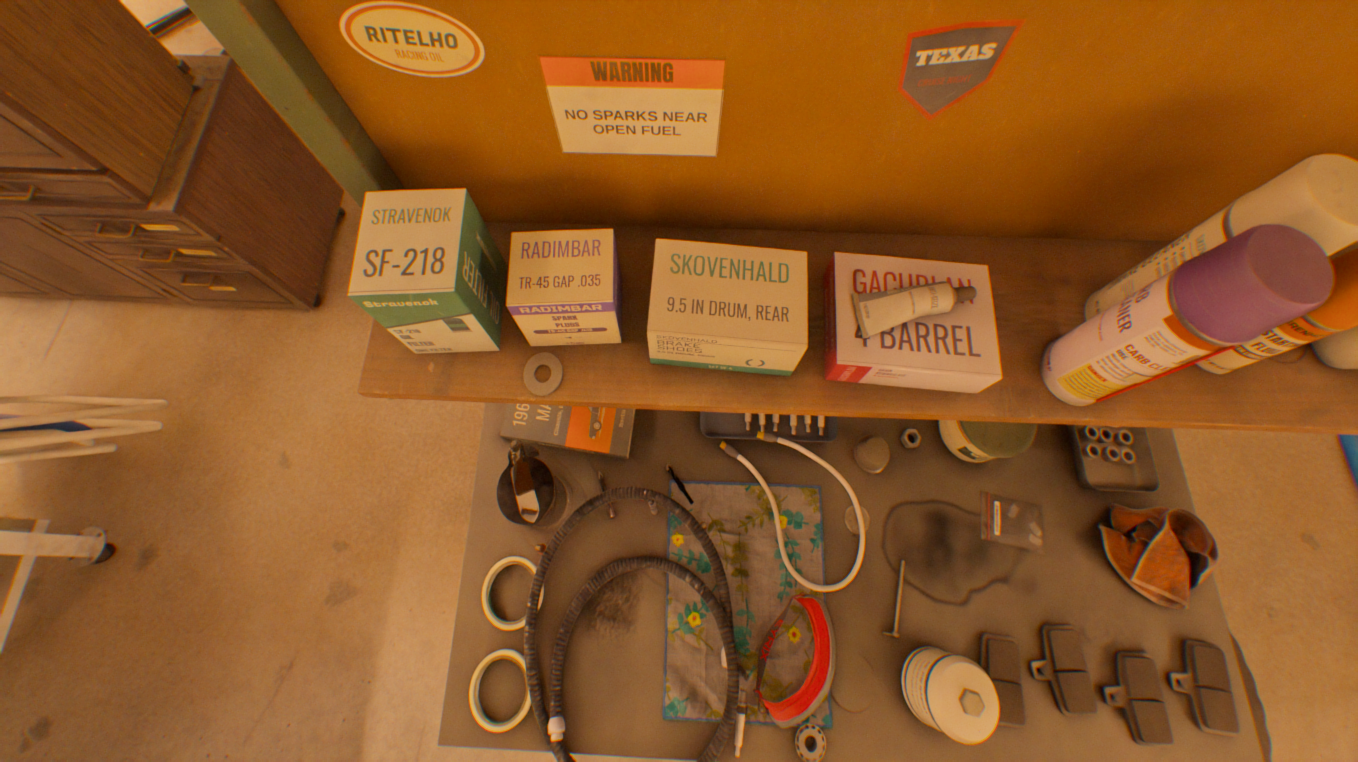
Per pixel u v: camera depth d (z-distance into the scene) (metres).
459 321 0.488
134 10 2.434
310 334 1.916
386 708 1.538
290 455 1.777
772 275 0.494
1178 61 0.388
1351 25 0.358
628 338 0.556
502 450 0.885
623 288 0.575
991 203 0.537
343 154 0.469
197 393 1.850
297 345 1.903
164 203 1.356
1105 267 0.575
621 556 0.830
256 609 1.627
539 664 0.783
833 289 0.528
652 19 0.374
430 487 1.738
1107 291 0.534
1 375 1.880
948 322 0.510
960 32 0.372
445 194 0.468
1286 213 0.380
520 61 0.409
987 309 0.513
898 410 0.528
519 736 0.754
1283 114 0.427
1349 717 1.499
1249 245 0.355
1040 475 0.860
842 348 0.502
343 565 1.664
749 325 0.479
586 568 0.825
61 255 1.605
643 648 0.788
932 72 0.402
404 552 1.674
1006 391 0.533
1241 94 0.412
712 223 0.589
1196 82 0.403
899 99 0.427
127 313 1.951
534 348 0.554
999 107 0.430
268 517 1.713
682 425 0.894
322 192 1.910
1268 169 0.482
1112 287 0.528
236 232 1.546
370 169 0.492
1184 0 0.348
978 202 0.537
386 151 0.506
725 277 0.494
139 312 1.952
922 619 0.795
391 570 1.658
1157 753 0.738
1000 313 0.560
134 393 1.853
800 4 0.359
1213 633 0.785
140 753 1.512
